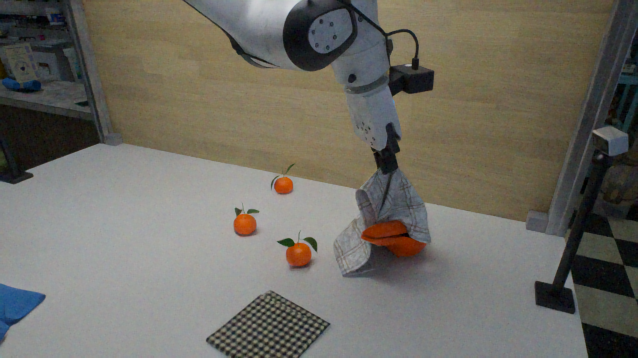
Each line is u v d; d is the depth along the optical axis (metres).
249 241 0.880
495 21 0.813
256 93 1.116
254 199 1.054
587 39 0.764
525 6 0.782
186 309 0.693
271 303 0.701
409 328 0.657
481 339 0.637
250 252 0.843
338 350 0.616
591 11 0.744
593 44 0.763
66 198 1.054
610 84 0.746
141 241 0.877
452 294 0.730
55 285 0.747
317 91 1.038
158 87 1.254
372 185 0.707
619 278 2.158
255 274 0.778
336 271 0.788
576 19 0.758
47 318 0.672
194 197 1.062
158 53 1.198
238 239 0.886
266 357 0.597
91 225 0.935
